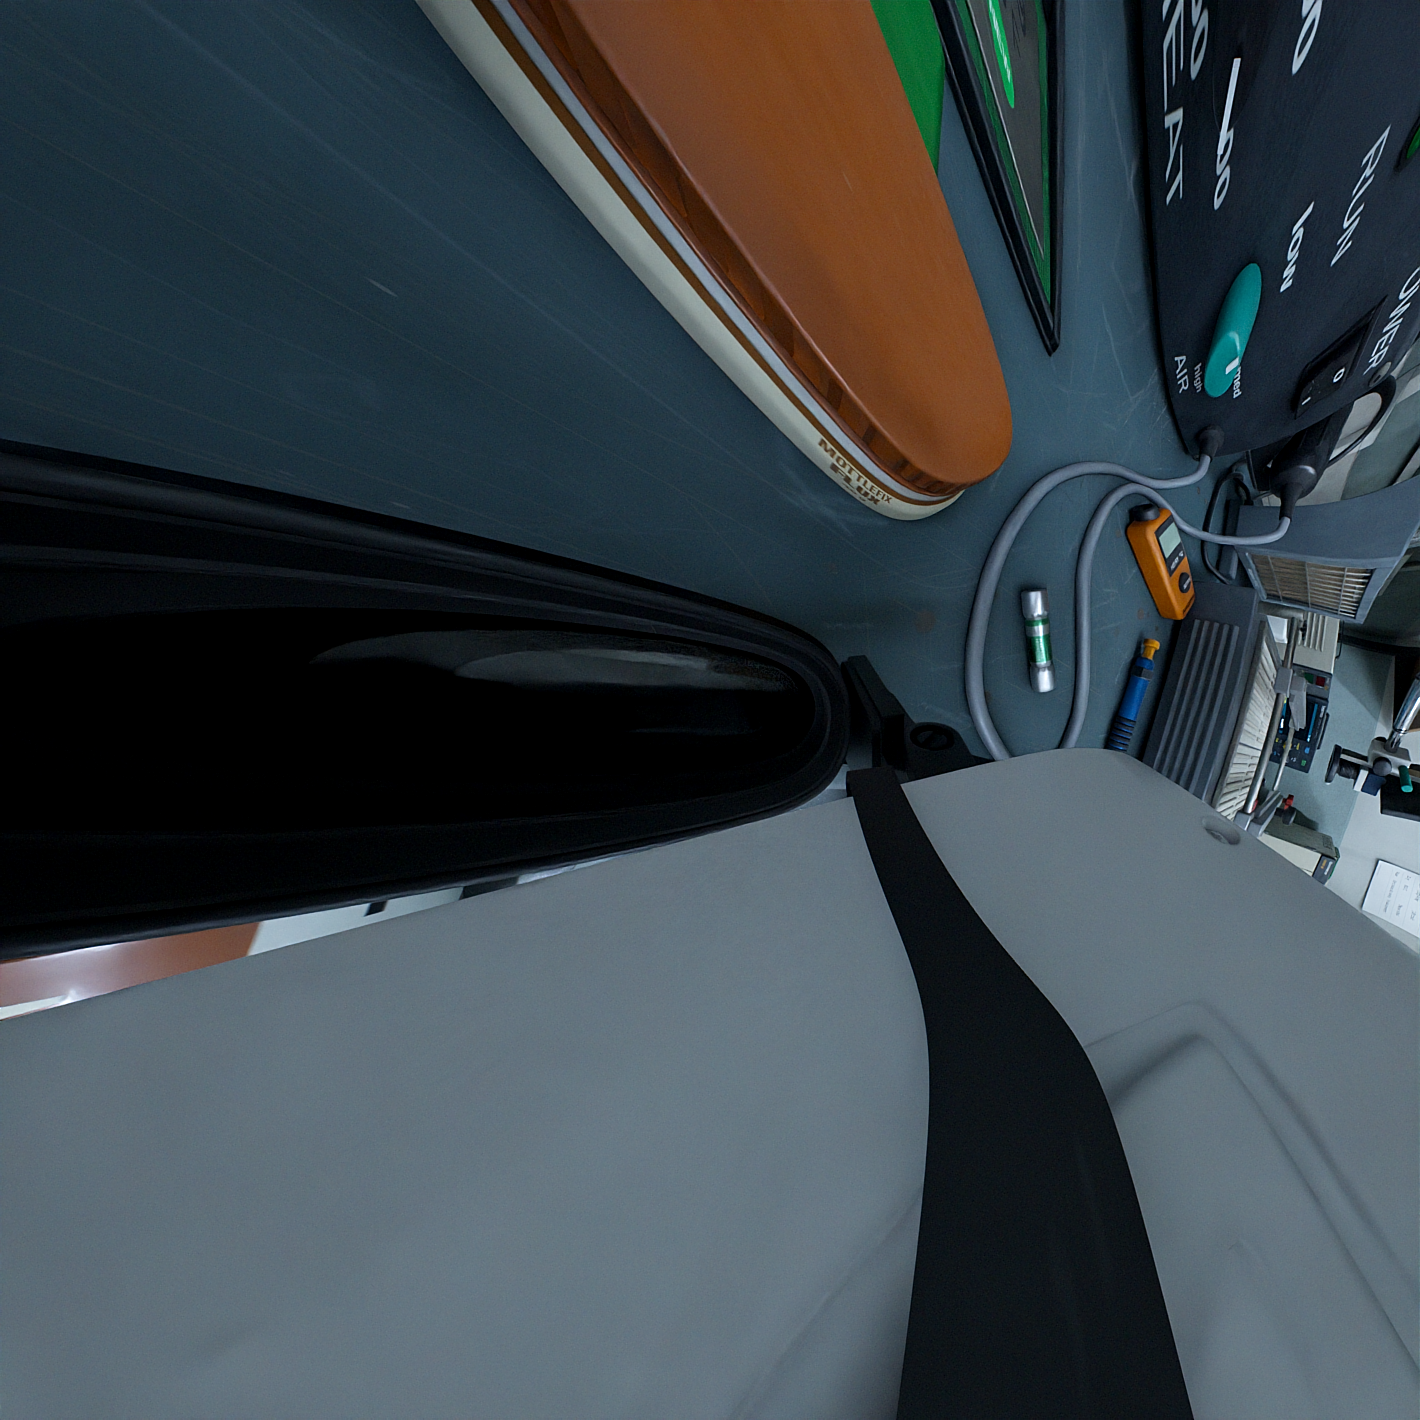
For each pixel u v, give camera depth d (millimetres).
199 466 62
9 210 59
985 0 102
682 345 73
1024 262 110
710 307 64
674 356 72
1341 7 128
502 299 67
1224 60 123
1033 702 189
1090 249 134
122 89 61
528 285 67
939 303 66
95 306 60
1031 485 138
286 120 63
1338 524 250
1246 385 174
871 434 62
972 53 101
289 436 63
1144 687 250
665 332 72
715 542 74
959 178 101
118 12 61
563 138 61
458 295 66
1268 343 162
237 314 62
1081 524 175
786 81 56
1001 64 104
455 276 66
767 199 54
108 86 61
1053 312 118
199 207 61
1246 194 141
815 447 73
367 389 64
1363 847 922
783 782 53
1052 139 115
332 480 63
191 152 61
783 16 56
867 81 61
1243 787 391
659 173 54
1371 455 426
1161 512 201
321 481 63
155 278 61
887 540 97
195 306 61
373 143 65
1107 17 131
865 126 60
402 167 65
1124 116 140
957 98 100
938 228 66
